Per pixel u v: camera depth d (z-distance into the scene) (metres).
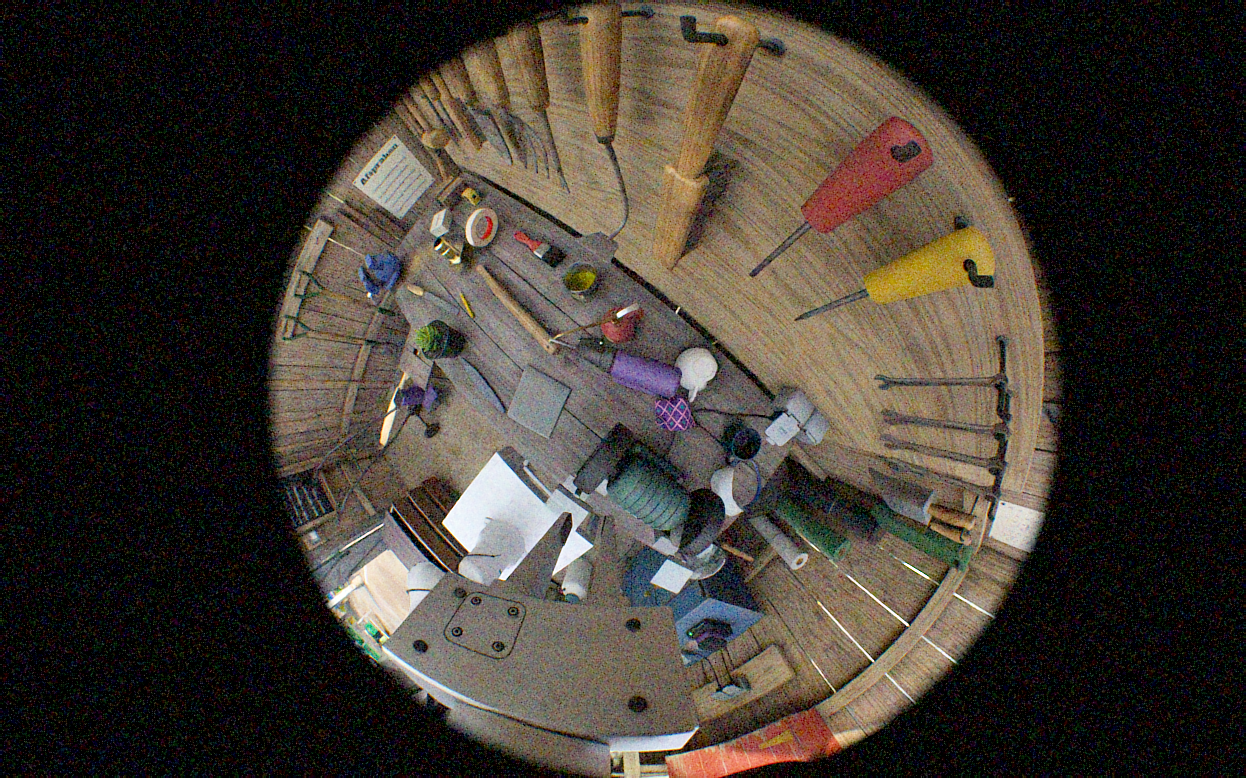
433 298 0.519
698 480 0.657
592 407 0.615
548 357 0.596
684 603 0.772
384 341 0.883
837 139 0.072
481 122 0.151
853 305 0.196
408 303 0.509
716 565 0.567
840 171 0.070
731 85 0.051
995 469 0.077
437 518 0.993
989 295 0.053
